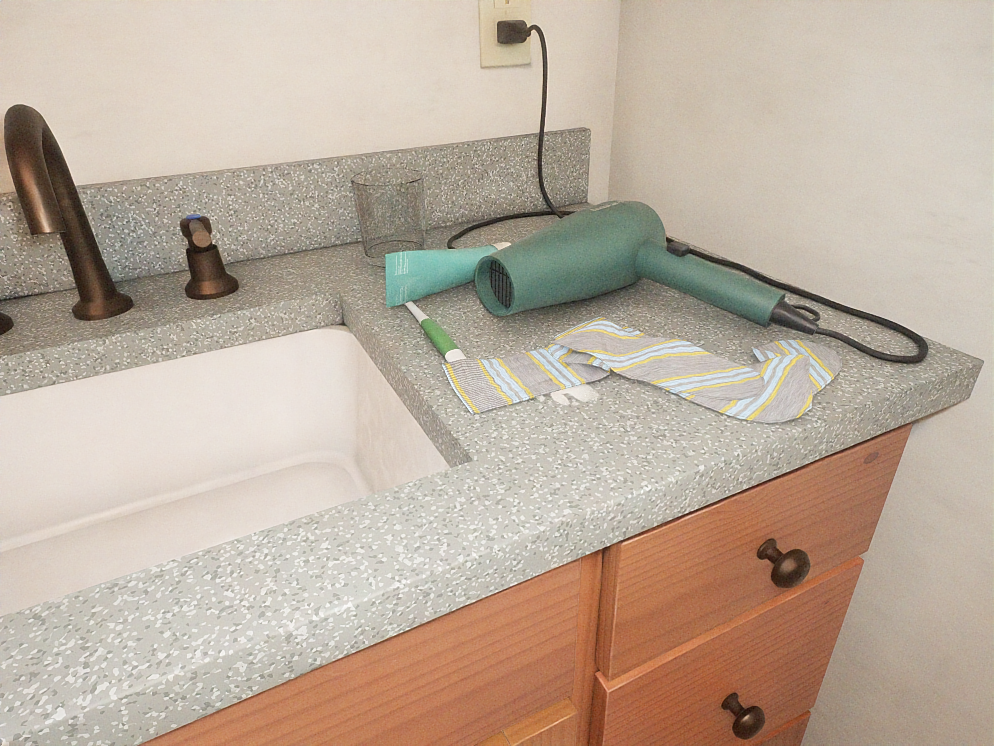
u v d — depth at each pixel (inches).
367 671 14.64
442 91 31.34
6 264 25.83
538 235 22.65
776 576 19.49
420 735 16.61
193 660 11.67
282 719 14.08
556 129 34.96
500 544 13.91
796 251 27.59
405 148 31.73
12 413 22.95
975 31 20.07
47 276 26.62
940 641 26.19
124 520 24.84
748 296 21.97
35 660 11.79
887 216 23.78
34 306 25.77
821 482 20.27
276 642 12.20
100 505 24.95
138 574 13.47
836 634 26.29
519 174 34.17
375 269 28.49
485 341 22.21
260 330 25.66
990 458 22.70
